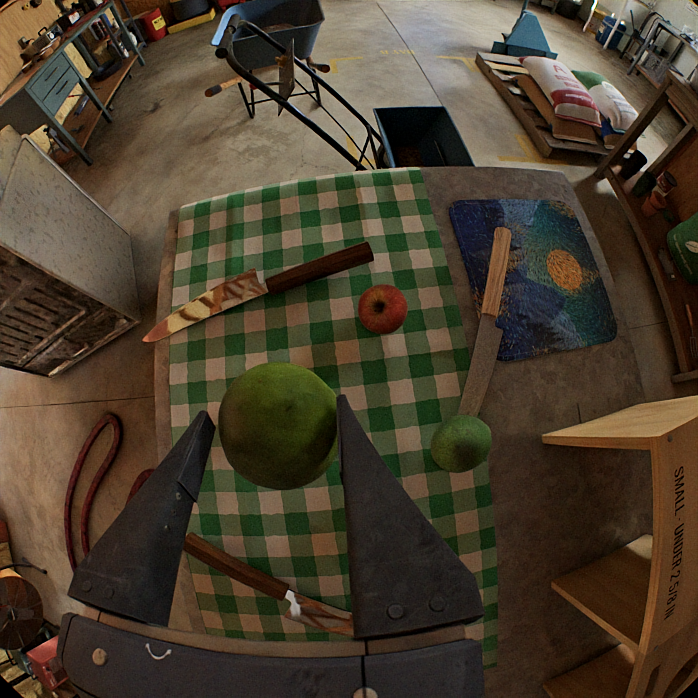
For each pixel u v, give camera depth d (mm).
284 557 341
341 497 359
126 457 1199
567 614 290
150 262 1446
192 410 392
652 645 115
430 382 390
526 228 441
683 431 168
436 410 381
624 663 208
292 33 1103
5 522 1076
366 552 82
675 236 1124
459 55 1871
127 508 99
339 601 322
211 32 2239
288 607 321
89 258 1014
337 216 456
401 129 1195
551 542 326
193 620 313
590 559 312
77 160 1785
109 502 1143
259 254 445
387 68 1804
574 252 428
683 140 999
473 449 290
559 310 405
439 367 394
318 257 440
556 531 330
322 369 399
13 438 1225
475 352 387
